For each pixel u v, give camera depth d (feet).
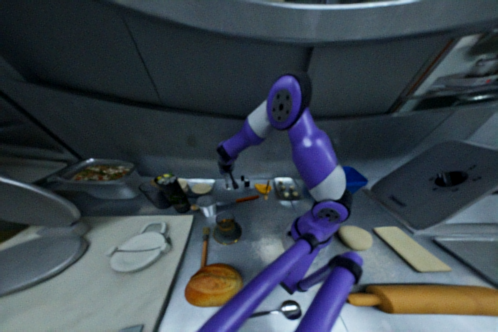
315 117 1.959
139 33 1.417
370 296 1.128
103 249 1.325
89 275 1.183
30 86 1.542
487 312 1.139
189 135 1.819
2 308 1.072
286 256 0.419
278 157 2.144
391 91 1.886
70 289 1.125
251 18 0.842
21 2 1.376
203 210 1.590
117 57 1.512
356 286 1.285
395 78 1.804
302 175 0.886
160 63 1.526
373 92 1.859
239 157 2.088
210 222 1.672
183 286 1.189
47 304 1.074
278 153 2.093
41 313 1.045
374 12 0.894
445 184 1.512
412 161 1.800
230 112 1.821
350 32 0.921
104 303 1.065
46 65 1.581
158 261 1.260
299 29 0.883
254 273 1.285
